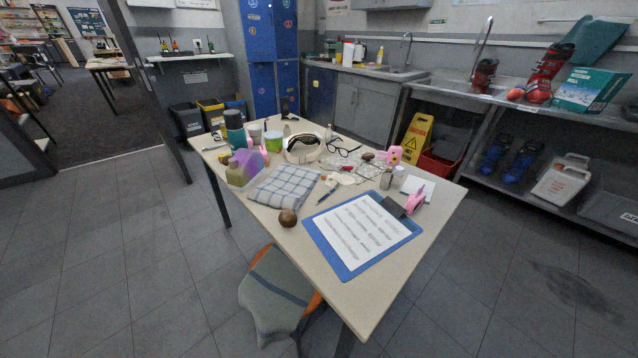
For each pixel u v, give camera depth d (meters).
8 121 1.705
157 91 2.252
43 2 7.289
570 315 1.086
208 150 1.013
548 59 1.334
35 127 2.953
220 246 1.395
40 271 1.233
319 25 3.095
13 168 1.829
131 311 1.068
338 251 0.558
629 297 1.166
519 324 1.049
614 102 1.399
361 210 0.686
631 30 1.280
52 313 1.055
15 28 7.149
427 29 2.083
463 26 1.867
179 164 1.793
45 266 1.259
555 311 1.101
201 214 1.630
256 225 1.548
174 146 1.703
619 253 1.401
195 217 1.604
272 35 2.226
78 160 2.252
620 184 1.377
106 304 1.093
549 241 1.472
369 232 0.612
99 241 1.411
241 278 1.218
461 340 0.990
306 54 2.948
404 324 1.041
